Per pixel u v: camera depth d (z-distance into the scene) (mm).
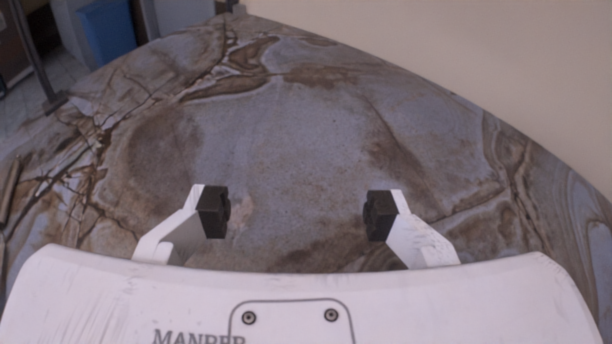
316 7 560
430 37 458
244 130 364
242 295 61
